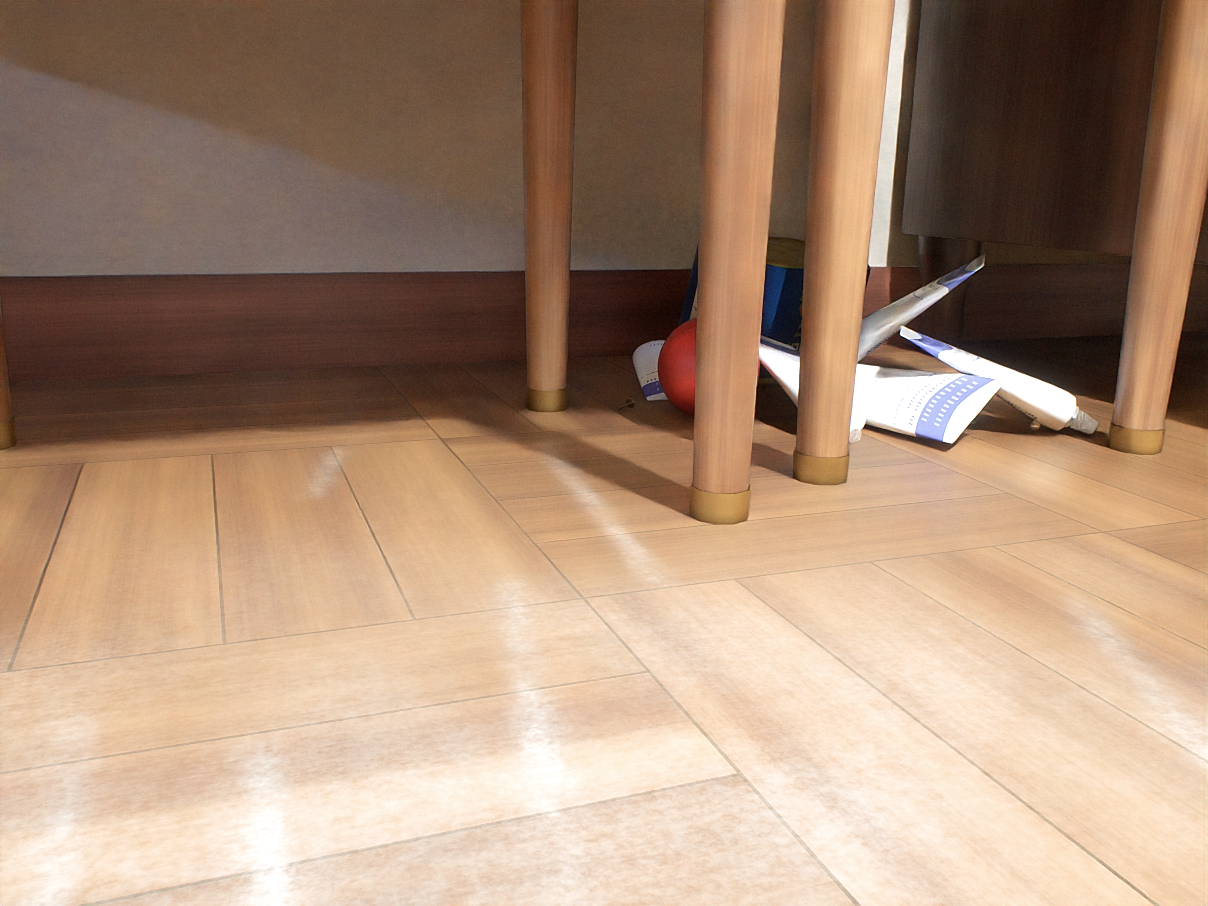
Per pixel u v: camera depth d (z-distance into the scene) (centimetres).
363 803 25.3
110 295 72.5
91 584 37.9
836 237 49.0
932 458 57.7
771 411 68.2
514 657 33.0
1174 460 58.5
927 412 61.1
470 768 26.9
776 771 27.1
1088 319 104.3
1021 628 36.1
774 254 74.9
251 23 72.3
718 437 45.0
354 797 25.5
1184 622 36.9
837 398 51.1
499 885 22.5
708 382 44.7
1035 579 40.5
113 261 72.8
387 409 66.2
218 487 49.5
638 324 87.1
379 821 24.6
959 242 88.8
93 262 72.4
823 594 38.6
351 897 22.0
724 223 42.7
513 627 35.2
